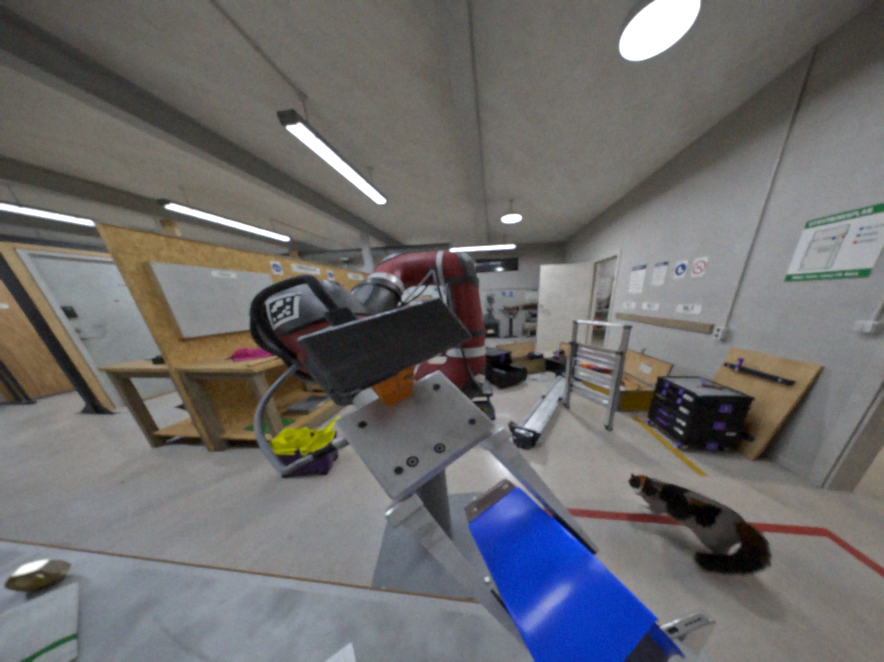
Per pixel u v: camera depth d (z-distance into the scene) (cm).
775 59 135.2
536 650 11.6
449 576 92.3
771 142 149.5
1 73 128.2
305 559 101.2
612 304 348.5
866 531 104.8
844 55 118.3
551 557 14.9
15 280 207.6
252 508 127.5
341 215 332.2
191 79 135.3
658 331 253.8
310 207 273.9
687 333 215.9
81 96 122.5
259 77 135.4
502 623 13.4
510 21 112.1
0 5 99.3
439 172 243.6
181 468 161.2
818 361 129.1
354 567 97.5
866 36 111.3
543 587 13.6
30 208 246.4
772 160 149.1
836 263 121.7
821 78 126.6
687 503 97.9
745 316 166.2
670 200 234.5
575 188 291.0
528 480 18.5
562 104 162.0
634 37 98.2
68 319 235.2
